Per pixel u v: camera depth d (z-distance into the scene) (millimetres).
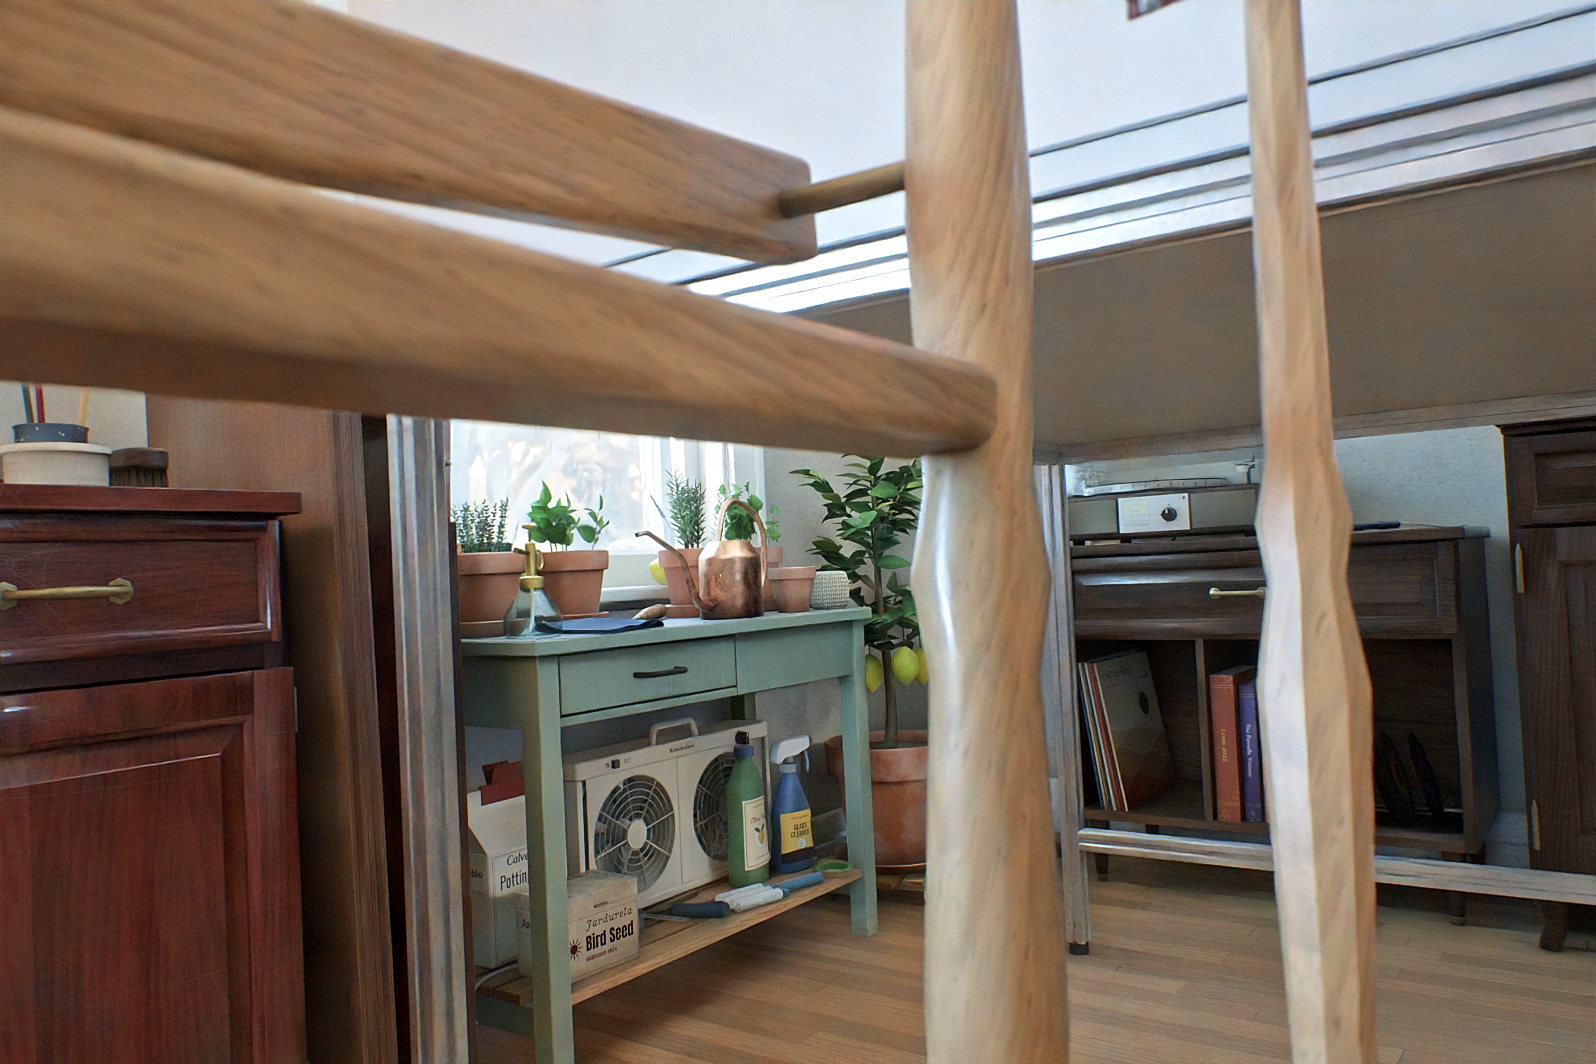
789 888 2054
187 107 180
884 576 2969
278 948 1133
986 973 253
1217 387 1416
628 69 795
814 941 2192
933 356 250
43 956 971
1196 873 2531
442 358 144
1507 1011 1720
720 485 2288
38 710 976
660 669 1783
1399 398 1611
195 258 118
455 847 973
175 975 1056
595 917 1684
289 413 1276
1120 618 2428
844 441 246
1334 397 1567
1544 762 1935
